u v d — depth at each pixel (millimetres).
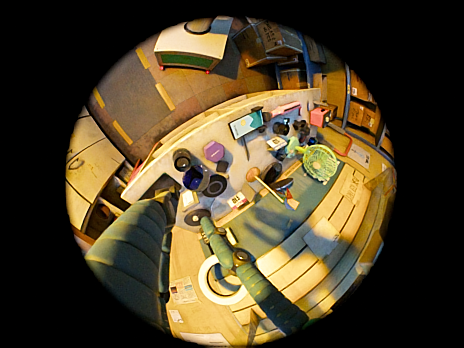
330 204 324
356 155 374
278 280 239
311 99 297
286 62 528
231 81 734
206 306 232
